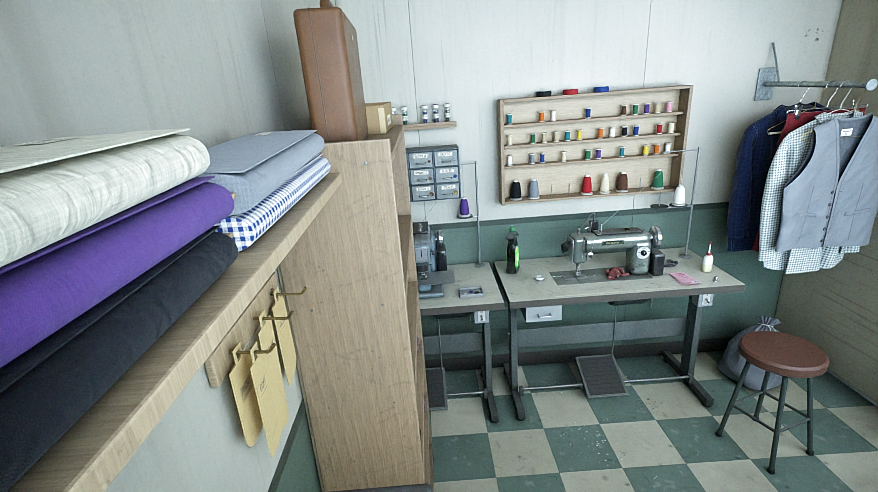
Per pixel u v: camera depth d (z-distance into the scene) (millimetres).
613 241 2434
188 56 806
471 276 2651
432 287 2476
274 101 1251
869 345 2409
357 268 1157
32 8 491
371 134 1540
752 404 2633
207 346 383
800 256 2331
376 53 2427
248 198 533
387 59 2439
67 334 280
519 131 2576
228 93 958
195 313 415
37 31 494
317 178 868
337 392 1281
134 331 317
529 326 3017
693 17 2423
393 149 1179
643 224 2802
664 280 2435
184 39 797
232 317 433
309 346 1228
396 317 1208
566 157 2634
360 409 1303
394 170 1875
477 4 2365
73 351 278
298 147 779
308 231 1120
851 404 2590
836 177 2130
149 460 620
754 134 2339
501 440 2495
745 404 2636
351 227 1120
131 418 287
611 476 2234
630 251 2490
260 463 979
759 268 2929
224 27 966
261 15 1203
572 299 2329
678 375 2912
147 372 332
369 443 1345
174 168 390
